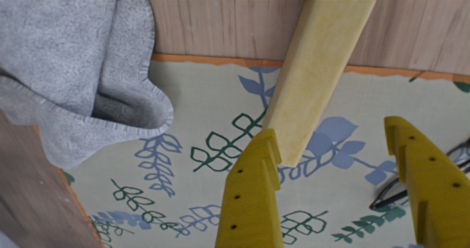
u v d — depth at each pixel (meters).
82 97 0.197
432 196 0.078
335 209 0.278
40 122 0.208
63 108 0.198
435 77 0.188
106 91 0.220
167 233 0.341
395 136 0.100
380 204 0.247
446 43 0.175
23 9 0.165
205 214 0.308
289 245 0.323
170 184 0.286
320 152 0.238
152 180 0.287
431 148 0.090
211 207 0.300
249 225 0.086
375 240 0.300
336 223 0.290
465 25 0.167
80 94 0.196
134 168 0.280
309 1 0.155
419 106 0.203
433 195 0.078
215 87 0.215
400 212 0.270
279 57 0.196
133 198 0.309
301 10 0.176
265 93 0.212
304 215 0.288
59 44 0.177
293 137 0.189
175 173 0.276
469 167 0.201
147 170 0.279
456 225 0.069
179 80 0.215
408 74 0.190
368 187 0.255
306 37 0.151
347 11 0.141
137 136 0.201
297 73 0.164
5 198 0.354
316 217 0.288
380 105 0.206
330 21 0.145
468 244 0.065
